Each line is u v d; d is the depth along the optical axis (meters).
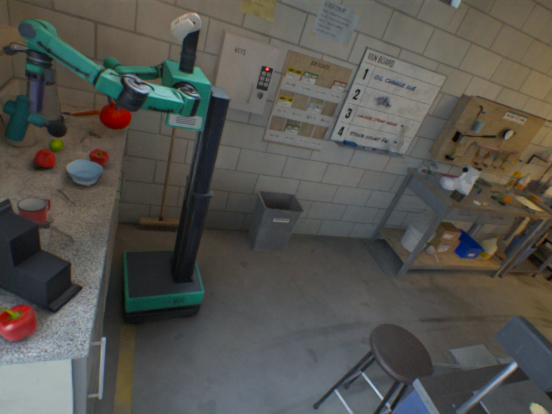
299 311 2.438
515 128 3.089
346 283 2.871
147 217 2.639
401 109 2.742
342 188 3.086
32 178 1.370
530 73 2.933
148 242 2.545
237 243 2.863
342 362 2.185
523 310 3.391
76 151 1.633
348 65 2.405
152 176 2.470
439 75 2.656
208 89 1.366
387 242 3.681
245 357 2.000
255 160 2.643
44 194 1.314
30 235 0.889
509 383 1.257
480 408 1.110
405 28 2.365
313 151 2.753
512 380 1.263
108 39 1.902
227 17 2.008
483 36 2.583
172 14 1.919
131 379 1.702
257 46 2.056
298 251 3.038
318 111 2.507
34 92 1.018
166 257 2.138
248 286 2.487
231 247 2.795
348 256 3.220
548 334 3.177
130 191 2.491
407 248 3.285
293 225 2.794
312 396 1.927
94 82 0.996
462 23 2.468
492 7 2.464
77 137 1.744
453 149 3.015
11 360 0.819
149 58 2.016
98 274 1.083
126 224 2.634
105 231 1.250
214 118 1.493
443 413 1.051
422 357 1.549
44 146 1.585
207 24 2.000
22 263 0.898
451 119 2.924
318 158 2.809
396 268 3.306
